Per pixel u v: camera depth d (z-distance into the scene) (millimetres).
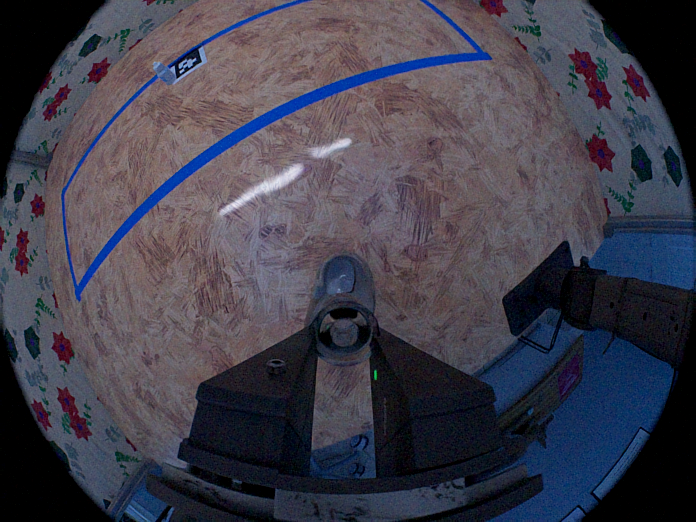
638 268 576
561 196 305
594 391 680
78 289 265
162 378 287
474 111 289
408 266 296
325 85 277
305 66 273
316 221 287
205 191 277
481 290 303
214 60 262
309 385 93
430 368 72
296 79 274
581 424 578
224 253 283
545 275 283
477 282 302
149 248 276
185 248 279
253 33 262
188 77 261
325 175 284
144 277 277
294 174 282
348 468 1259
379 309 297
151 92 256
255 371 65
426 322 301
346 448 1245
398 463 51
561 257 299
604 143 238
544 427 642
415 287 297
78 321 268
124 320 278
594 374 782
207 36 255
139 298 278
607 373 677
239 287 286
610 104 155
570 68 202
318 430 303
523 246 304
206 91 266
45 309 197
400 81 281
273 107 275
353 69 277
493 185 296
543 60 260
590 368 852
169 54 251
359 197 288
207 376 290
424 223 294
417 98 284
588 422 541
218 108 270
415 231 294
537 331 1182
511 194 298
